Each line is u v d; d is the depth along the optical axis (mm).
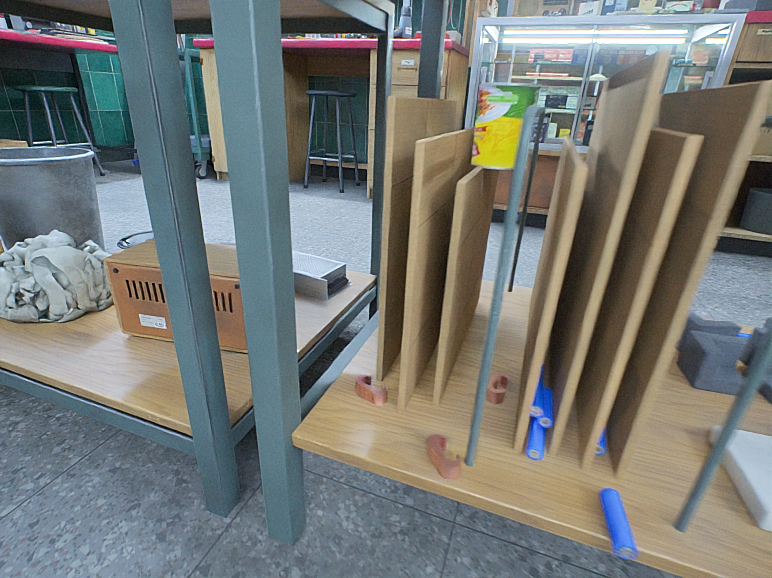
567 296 601
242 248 404
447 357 558
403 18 2277
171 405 601
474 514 627
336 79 2915
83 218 1111
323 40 2267
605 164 482
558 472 471
